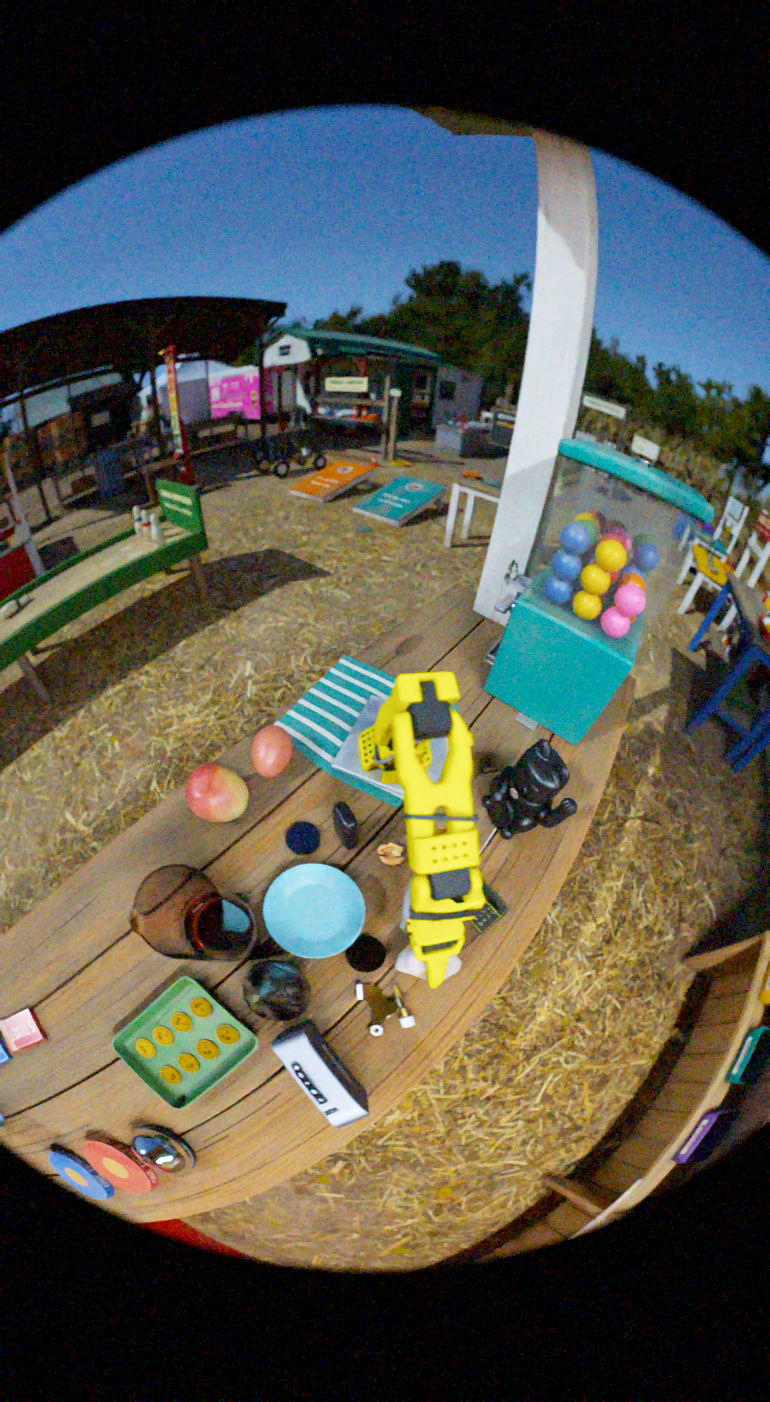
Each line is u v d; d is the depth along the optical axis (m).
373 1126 0.549
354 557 2.832
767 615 1.355
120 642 2.038
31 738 1.471
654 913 1.041
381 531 3.232
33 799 1.238
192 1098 0.179
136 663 1.912
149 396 13.421
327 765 0.528
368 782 0.512
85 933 0.309
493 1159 0.385
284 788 0.499
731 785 1.448
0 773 1.283
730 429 13.789
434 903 0.271
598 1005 0.815
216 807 0.408
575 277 0.237
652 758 1.604
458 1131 0.515
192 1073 0.212
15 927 0.273
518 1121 0.512
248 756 0.531
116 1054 0.200
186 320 4.032
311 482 3.956
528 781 0.394
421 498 3.463
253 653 2.004
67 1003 0.227
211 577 2.579
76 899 0.338
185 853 0.417
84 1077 0.152
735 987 0.549
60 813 1.226
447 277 17.346
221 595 2.405
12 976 0.215
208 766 0.433
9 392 2.892
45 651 1.961
